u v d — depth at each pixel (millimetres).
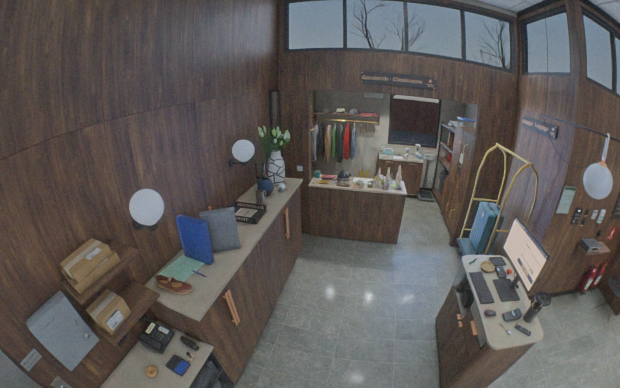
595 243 1456
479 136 2850
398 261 3332
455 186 3811
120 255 948
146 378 880
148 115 1276
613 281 1262
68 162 763
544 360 1243
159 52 1237
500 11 2082
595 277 1614
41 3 346
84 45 699
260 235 1941
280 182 2885
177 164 1613
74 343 598
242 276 1696
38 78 502
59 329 540
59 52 570
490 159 2911
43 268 583
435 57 2645
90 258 743
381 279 3010
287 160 3685
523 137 2406
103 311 787
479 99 2671
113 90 972
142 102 1206
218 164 2149
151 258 1371
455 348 1493
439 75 2717
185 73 1535
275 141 2542
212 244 1662
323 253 3580
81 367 616
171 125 1500
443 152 5173
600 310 1324
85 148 859
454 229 3476
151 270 1362
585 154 1383
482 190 3100
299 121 3419
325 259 3448
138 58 1086
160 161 1439
